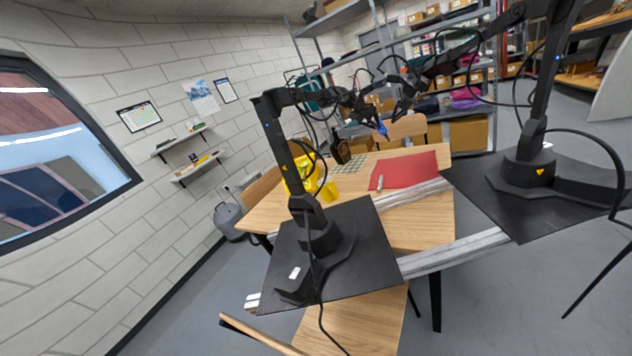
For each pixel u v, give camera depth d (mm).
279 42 3194
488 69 3987
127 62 1501
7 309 1045
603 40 2247
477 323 838
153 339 1394
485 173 586
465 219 1379
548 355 646
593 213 345
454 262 426
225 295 1581
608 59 2265
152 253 1680
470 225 1320
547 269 886
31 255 1093
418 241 529
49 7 1188
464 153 1900
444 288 1044
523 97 2843
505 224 416
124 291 1463
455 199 1584
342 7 1553
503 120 2422
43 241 1125
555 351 647
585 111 1899
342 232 591
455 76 4602
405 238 555
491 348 737
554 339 673
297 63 3602
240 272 1770
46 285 1130
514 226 402
